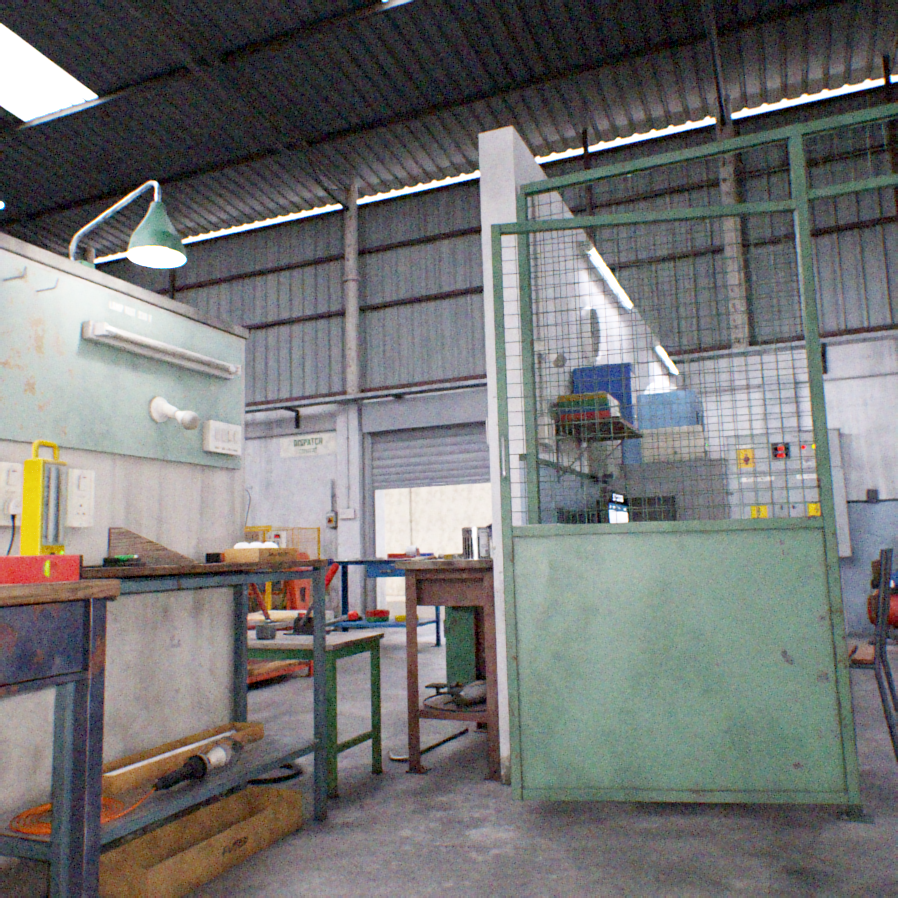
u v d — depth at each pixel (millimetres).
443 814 2670
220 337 2899
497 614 3062
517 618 2687
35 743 2101
